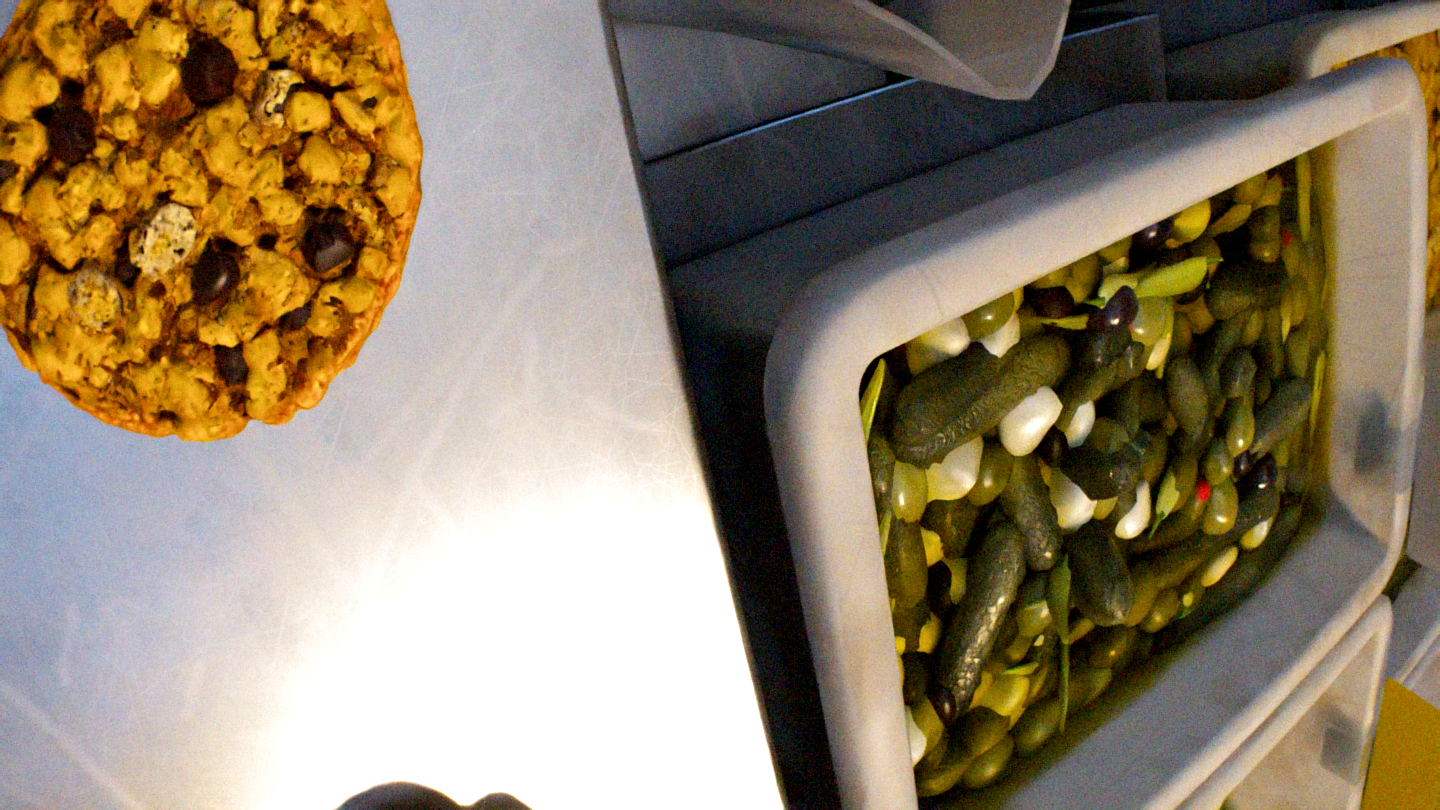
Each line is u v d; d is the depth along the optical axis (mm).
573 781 233
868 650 216
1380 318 344
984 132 378
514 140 190
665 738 244
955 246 203
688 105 314
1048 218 213
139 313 150
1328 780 437
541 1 185
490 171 189
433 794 214
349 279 171
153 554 171
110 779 173
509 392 202
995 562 275
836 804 302
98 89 138
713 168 324
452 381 195
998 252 208
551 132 193
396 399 190
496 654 215
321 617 192
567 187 198
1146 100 423
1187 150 236
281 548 184
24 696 161
